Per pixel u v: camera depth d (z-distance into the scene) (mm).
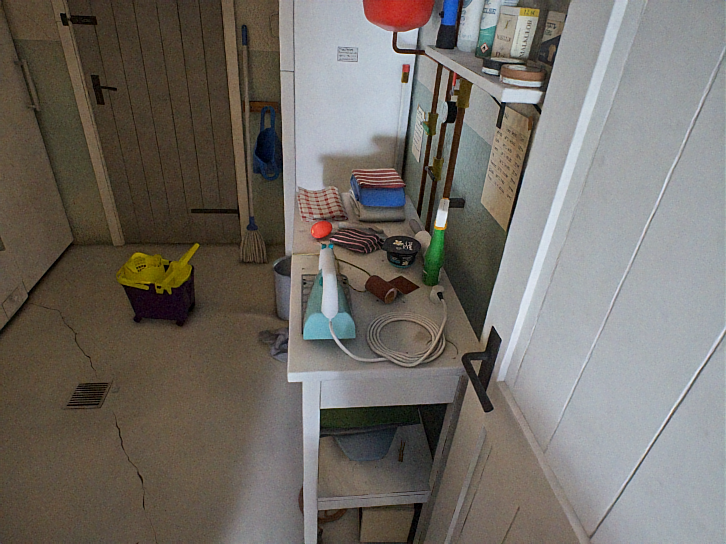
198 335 2293
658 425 475
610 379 548
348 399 1039
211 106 2577
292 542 1483
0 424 1777
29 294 2477
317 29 1882
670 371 459
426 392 1056
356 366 961
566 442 639
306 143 2137
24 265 2391
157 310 2272
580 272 601
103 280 2632
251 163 2657
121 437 1769
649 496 489
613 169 534
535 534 696
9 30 2258
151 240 2987
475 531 973
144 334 2272
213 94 2544
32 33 2289
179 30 2355
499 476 853
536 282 708
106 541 1444
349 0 1838
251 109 2593
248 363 2153
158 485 1615
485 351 838
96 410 1867
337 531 1523
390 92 2053
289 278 2265
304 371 939
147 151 2673
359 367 959
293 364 953
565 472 643
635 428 508
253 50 2449
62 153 2627
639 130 492
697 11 417
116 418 1841
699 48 416
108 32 2323
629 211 511
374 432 1339
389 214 1528
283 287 2313
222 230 3006
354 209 1579
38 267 2519
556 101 618
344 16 1867
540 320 701
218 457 1726
